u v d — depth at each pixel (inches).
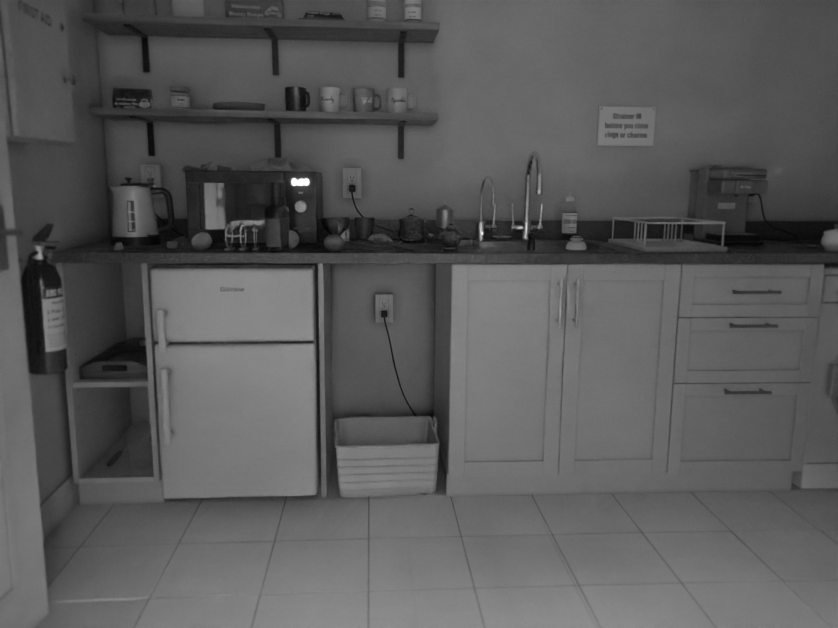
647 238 120.30
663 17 114.85
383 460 102.63
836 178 121.27
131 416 119.86
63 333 85.40
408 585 81.13
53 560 86.24
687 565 86.05
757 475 106.58
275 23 101.96
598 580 82.53
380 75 113.59
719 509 100.93
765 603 78.51
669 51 115.83
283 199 101.14
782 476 106.86
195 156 113.94
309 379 97.31
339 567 84.82
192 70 111.67
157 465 98.78
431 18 112.59
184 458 98.12
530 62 114.72
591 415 101.09
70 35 100.13
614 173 118.70
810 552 89.54
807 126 119.41
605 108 116.61
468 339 98.01
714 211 112.11
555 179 118.25
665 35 115.36
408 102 114.58
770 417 102.87
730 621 75.20
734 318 99.60
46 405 91.99
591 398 100.65
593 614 76.18
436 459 103.57
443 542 90.86
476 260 95.04
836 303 101.92
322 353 99.93
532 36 114.05
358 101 107.54
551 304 97.57
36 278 82.29
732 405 102.18
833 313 102.14
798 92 118.33
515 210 118.72
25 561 70.92
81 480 98.45
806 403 102.50
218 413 97.32
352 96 113.87
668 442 102.62
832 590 81.29
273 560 86.30
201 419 97.31
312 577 82.65
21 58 73.87
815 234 122.04
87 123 105.73
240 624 73.89
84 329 100.39
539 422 100.78
